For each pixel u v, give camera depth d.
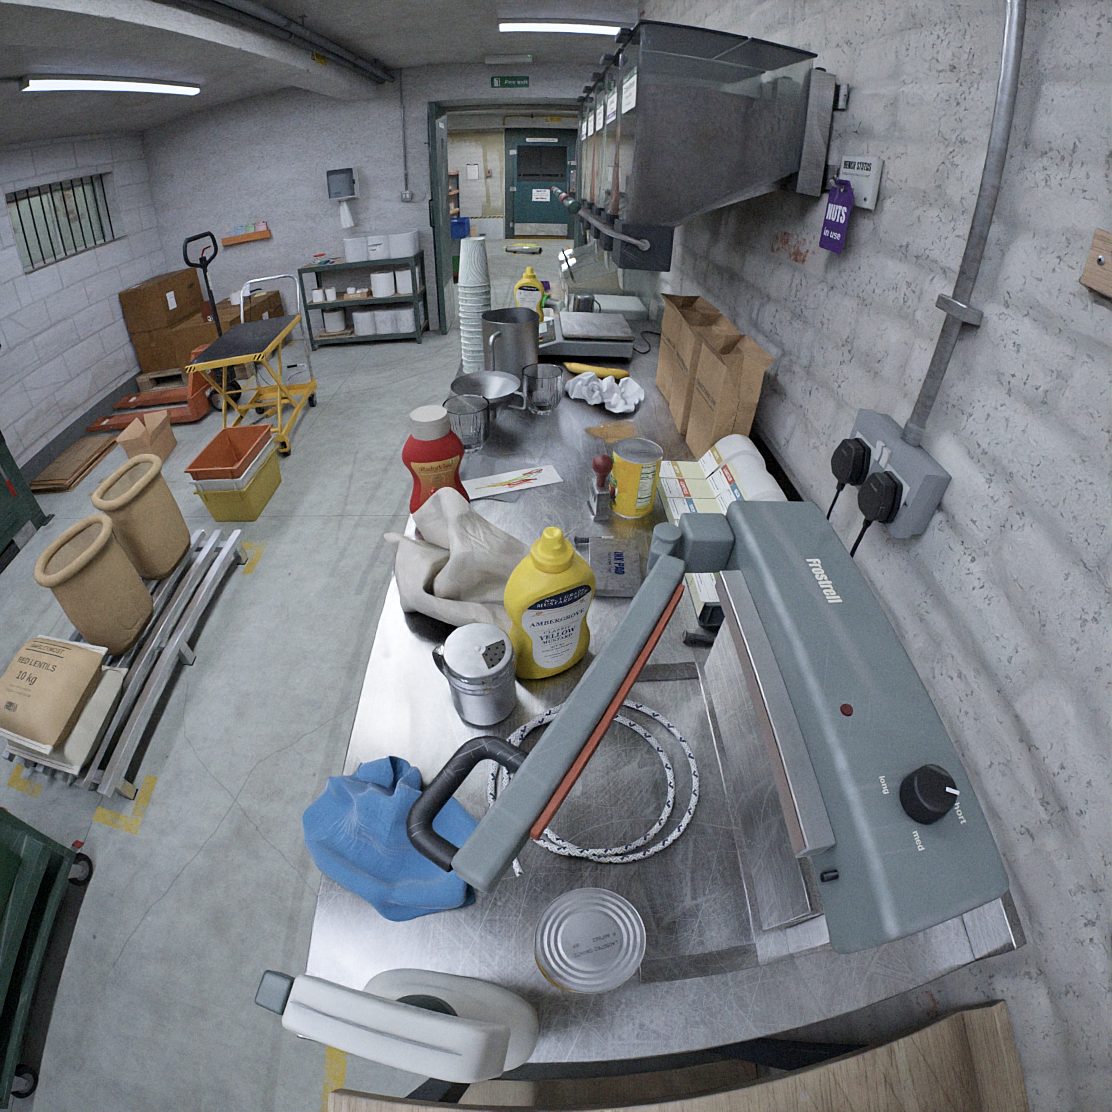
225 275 3.796
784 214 0.745
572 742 0.274
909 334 0.490
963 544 0.421
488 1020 0.182
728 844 0.405
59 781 1.091
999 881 0.162
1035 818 0.276
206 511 2.216
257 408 2.984
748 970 0.311
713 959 0.320
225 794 1.186
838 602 0.326
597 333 1.279
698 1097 0.249
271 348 2.271
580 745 0.275
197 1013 0.705
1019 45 0.193
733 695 0.439
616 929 0.277
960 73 0.287
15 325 2.112
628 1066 0.720
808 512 0.408
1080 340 0.254
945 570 0.445
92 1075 0.480
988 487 0.381
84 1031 0.562
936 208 0.396
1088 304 0.236
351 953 0.322
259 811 1.163
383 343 4.037
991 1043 0.201
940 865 0.178
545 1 1.622
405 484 2.389
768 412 0.894
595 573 0.669
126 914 0.849
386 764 0.448
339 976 0.304
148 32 0.851
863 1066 0.241
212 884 0.977
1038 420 0.316
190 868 0.997
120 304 3.139
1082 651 0.262
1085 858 0.211
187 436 2.841
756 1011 0.281
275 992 0.127
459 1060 0.118
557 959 0.261
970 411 0.398
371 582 1.881
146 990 0.710
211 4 0.965
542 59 2.777
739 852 0.394
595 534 0.754
